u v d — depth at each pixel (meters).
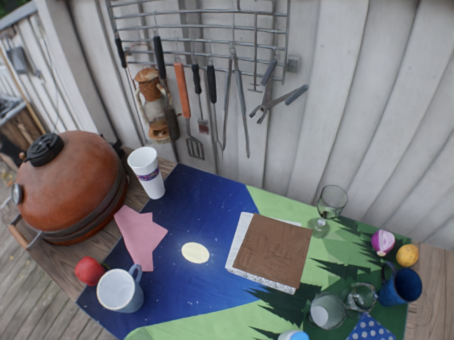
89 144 0.690
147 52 0.726
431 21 0.343
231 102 0.828
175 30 0.675
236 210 0.733
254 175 1.027
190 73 0.782
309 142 0.772
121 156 0.916
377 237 0.569
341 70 0.550
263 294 0.557
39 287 1.386
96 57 0.910
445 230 0.708
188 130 0.892
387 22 0.417
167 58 0.798
